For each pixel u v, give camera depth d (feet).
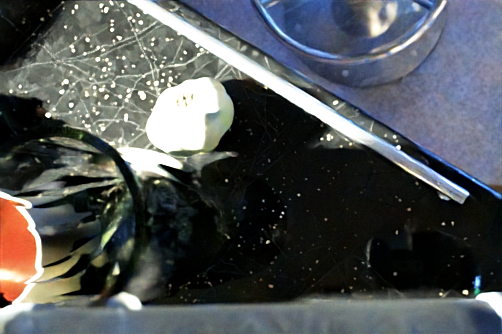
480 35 4.602
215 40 1.426
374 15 4.609
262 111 1.478
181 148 1.386
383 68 4.694
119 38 1.559
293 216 1.447
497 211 1.365
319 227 1.435
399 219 1.403
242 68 1.410
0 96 1.609
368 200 1.418
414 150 1.407
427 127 4.628
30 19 1.608
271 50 4.888
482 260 1.364
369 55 3.823
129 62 1.549
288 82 1.395
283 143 1.464
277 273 1.445
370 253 1.409
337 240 1.425
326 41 4.780
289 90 1.383
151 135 1.413
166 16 1.448
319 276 1.427
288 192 1.453
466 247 1.372
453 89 4.612
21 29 1.611
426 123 4.631
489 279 1.359
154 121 1.408
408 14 4.677
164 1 1.543
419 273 1.387
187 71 1.520
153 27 1.544
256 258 1.457
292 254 1.442
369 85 4.711
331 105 1.449
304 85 1.464
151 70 1.537
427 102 4.640
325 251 1.428
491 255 1.361
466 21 4.628
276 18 4.898
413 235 1.395
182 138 1.378
